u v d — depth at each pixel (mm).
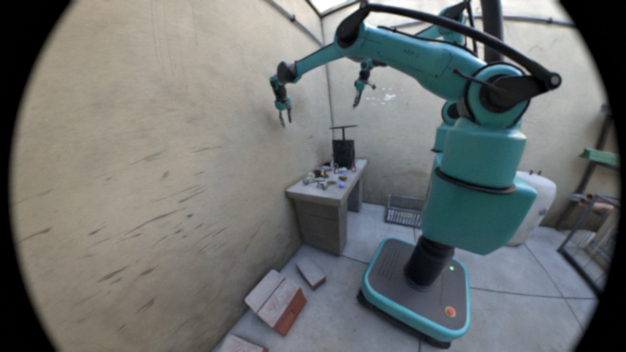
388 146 1300
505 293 426
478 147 157
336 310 665
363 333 531
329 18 963
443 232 292
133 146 256
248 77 556
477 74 129
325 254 1071
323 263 991
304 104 995
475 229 223
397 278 584
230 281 591
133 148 257
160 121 309
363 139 1401
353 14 195
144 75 233
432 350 373
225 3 341
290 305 574
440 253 406
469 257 739
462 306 370
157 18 192
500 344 249
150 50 219
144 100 255
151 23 186
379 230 1233
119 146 223
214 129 477
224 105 492
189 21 273
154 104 282
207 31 339
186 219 419
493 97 118
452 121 374
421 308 428
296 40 783
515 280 449
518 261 533
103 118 174
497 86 108
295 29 748
